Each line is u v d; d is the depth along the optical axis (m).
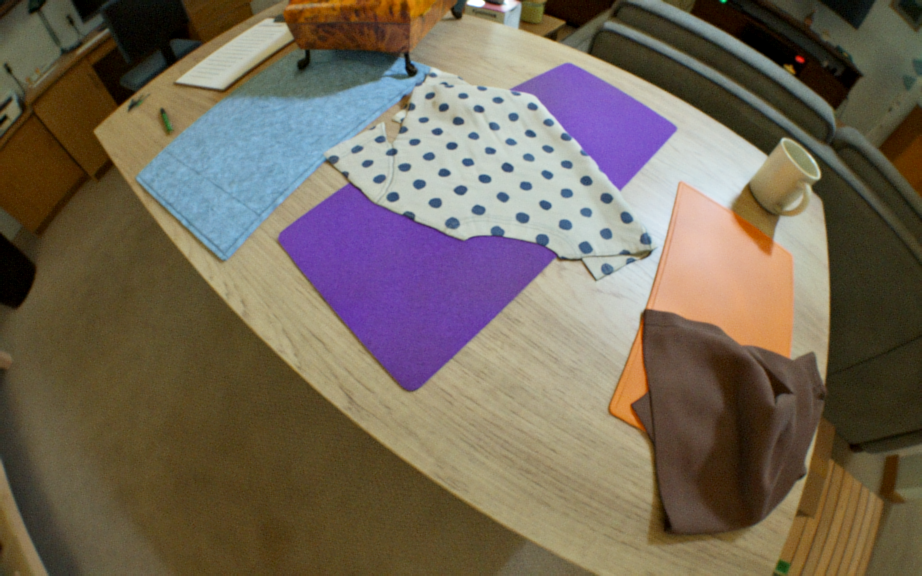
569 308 0.329
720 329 0.312
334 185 0.392
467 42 0.560
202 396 0.973
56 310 1.070
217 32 1.587
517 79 0.502
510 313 0.326
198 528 0.777
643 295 0.337
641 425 0.277
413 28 0.427
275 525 0.815
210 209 0.373
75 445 0.820
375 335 0.311
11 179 0.930
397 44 0.448
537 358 0.307
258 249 0.352
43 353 0.967
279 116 0.451
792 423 0.236
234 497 0.840
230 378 1.007
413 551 0.810
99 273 1.167
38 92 0.807
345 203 0.377
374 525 0.840
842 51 1.373
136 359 1.008
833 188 0.442
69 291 1.119
